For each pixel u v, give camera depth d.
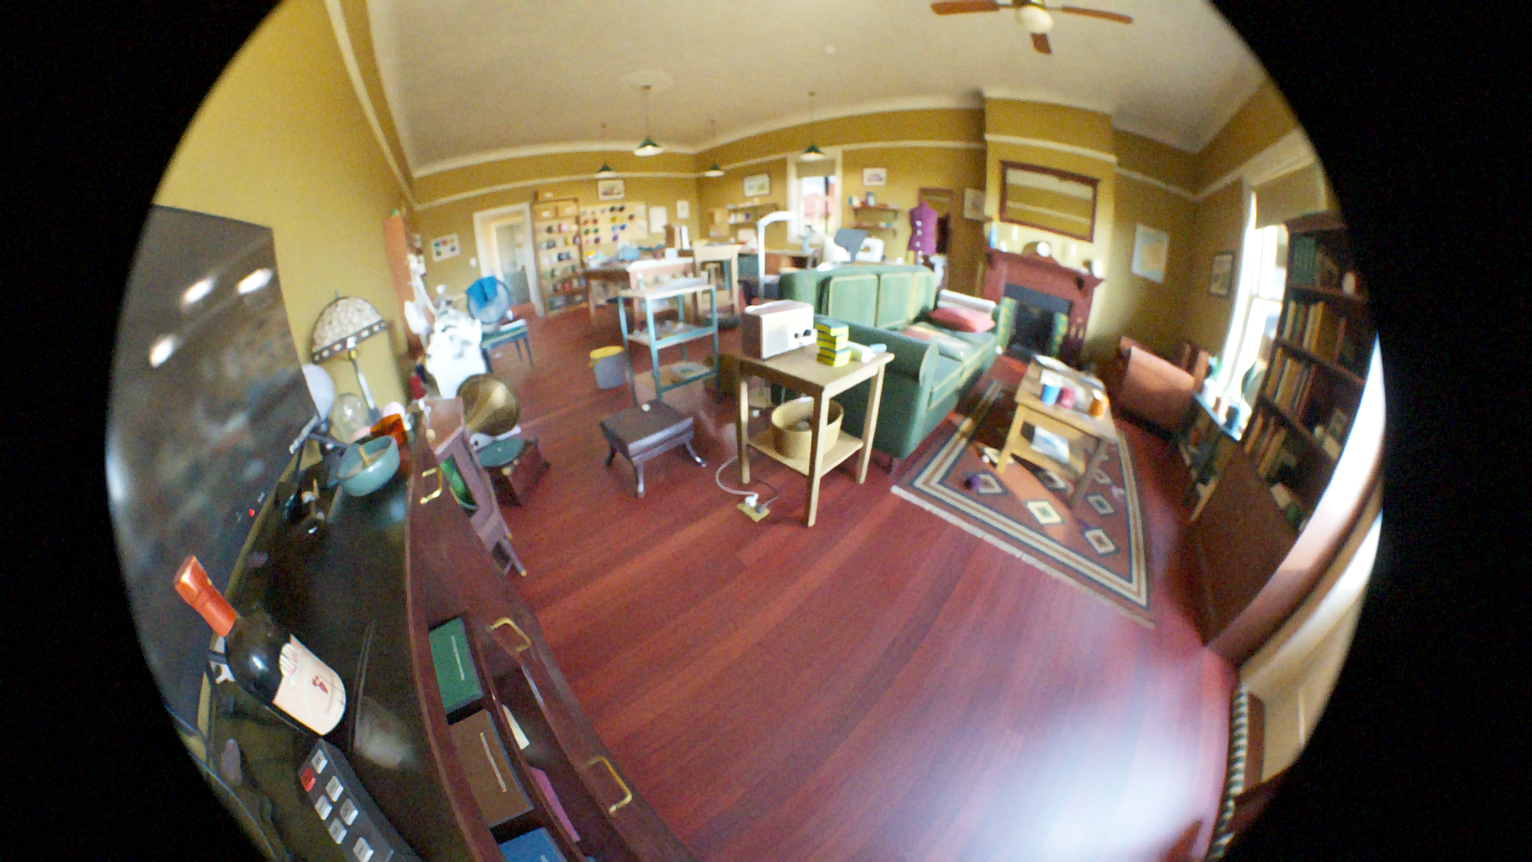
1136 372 1.755
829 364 1.151
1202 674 0.358
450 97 1.674
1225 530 0.583
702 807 0.536
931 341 1.985
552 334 4.297
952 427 1.944
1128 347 2.083
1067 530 1.160
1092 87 1.117
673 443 1.564
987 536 1.219
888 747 0.638
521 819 0.176
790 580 1.138
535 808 0.192
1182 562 0.801
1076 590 0.909
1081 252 2.342
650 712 0.752
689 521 1.390
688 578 1.153
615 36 1.682
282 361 0.265
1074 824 0.261
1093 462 1.137
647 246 6.591
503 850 0.132
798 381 1.070
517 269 8.136
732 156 5.624
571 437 1.965
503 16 0.909
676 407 2.243
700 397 2.357
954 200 3.446
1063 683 0.642
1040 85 1.576
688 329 2.065
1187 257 1.458
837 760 0.629
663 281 6.832
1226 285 0.843
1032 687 0.671
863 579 1.120
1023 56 1.253
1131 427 1.905
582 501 1.489
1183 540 0.897
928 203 3.709
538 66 1.821
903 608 1.004
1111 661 0.626
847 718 0.725
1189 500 1.103
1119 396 1.947
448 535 0.487
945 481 1.525
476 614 0.425
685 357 2.395
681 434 1.573
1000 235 2.977
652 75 2.608
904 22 1.400
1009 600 0.953
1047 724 0.556
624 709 0.752
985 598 0.982
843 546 1.253
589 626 0.972
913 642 0.895
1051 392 1.248
